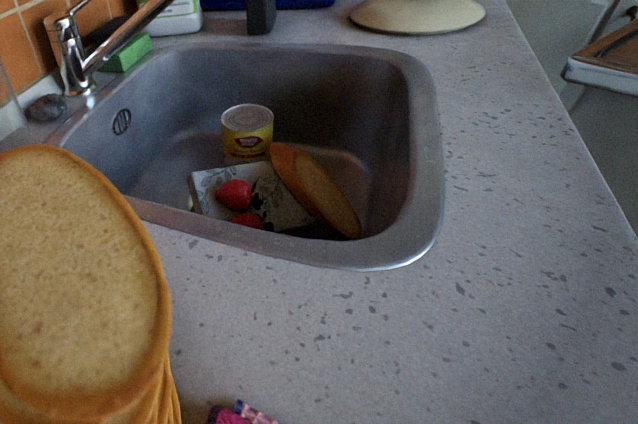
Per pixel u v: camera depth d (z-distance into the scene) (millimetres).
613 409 172
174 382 213
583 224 248
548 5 862
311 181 473
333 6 663
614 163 459
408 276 240
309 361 210
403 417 183
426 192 290
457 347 203
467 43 472
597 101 451
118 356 91
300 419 189
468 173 300
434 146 329
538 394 181
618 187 464
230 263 271
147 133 629
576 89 455
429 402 186
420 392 190
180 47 625
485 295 222
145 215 321
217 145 669
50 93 545
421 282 235
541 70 397
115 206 138
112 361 90
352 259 254
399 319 220
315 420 188
